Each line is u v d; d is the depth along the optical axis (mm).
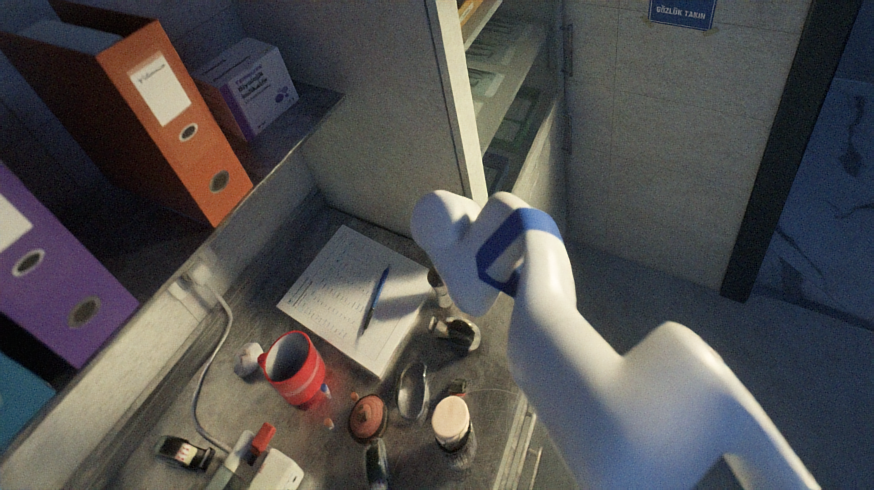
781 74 1188
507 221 548
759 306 1690
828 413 1428
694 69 1284
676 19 1224
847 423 1405
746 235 1511
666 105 1388
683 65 1291
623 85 1414
